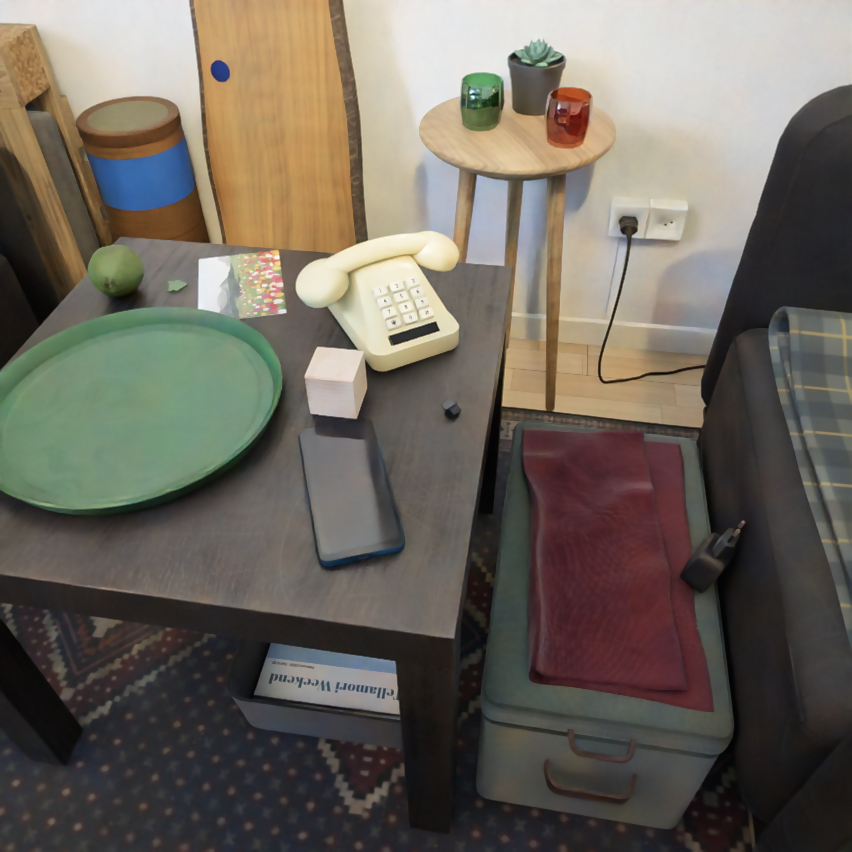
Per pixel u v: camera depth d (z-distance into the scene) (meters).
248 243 1.406
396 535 0.657
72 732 0.978
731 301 0.959
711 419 0.977
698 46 1.187
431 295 0.847
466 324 0.895
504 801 0.884
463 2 1.200
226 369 0.835
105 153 1.273
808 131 0.792
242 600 0.624
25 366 0.830
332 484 0.703
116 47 1.343
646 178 1.346
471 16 1.212
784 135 0.817
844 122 0.774
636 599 0.787
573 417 1.434
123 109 1.331
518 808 0.928
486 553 1.207
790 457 0.762
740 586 0.760
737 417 0.859
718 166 1.310
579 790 0.767
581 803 0.851
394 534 0.658
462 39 1.238
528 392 1.493
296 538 0.669
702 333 1.531
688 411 1.445
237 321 0.869
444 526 0.676
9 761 0.980
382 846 0.900
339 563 0.644
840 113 0.773
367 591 0.628
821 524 0.697
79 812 0.933
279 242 1.394
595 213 1.407
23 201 1.415
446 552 0.656
